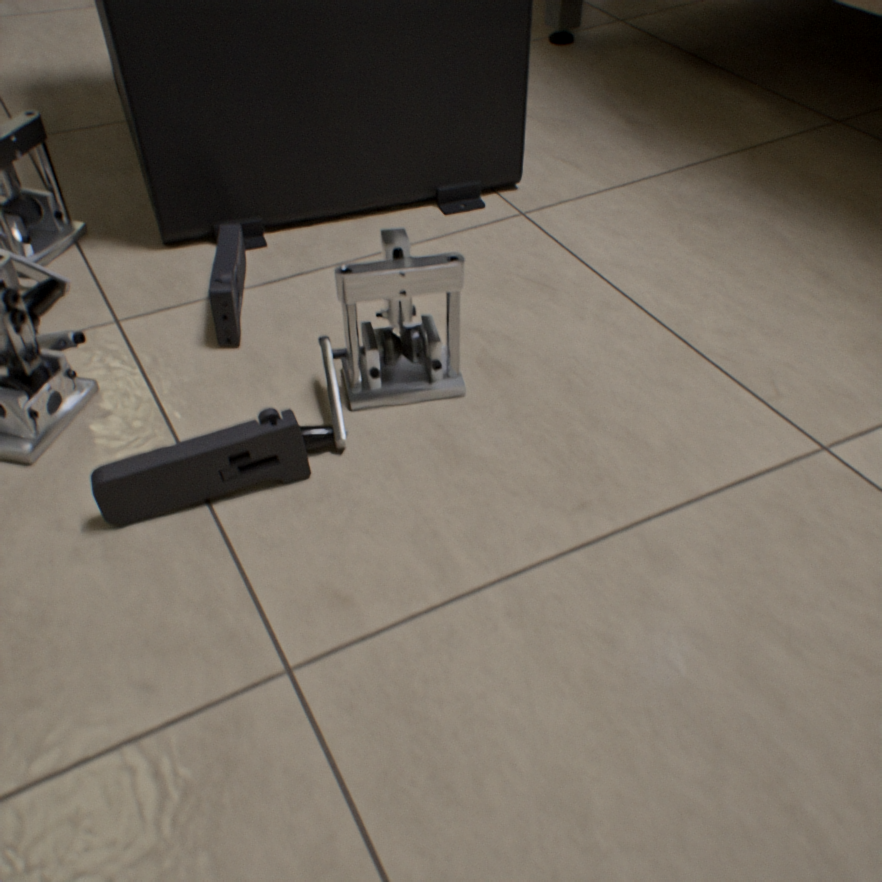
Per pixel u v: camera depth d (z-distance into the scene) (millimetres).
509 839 530
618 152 1184
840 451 764
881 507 718
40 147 979
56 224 1017
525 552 686
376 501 727
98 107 1299
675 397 819
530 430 789
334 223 1062
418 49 973
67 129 1245
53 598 662
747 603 650
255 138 973
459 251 1013
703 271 972
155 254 1013
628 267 982
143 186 1129
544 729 579
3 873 525
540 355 869
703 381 835
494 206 1087
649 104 1289
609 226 1047
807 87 1310
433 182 1068
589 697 595
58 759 572
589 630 633
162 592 664
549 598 654
